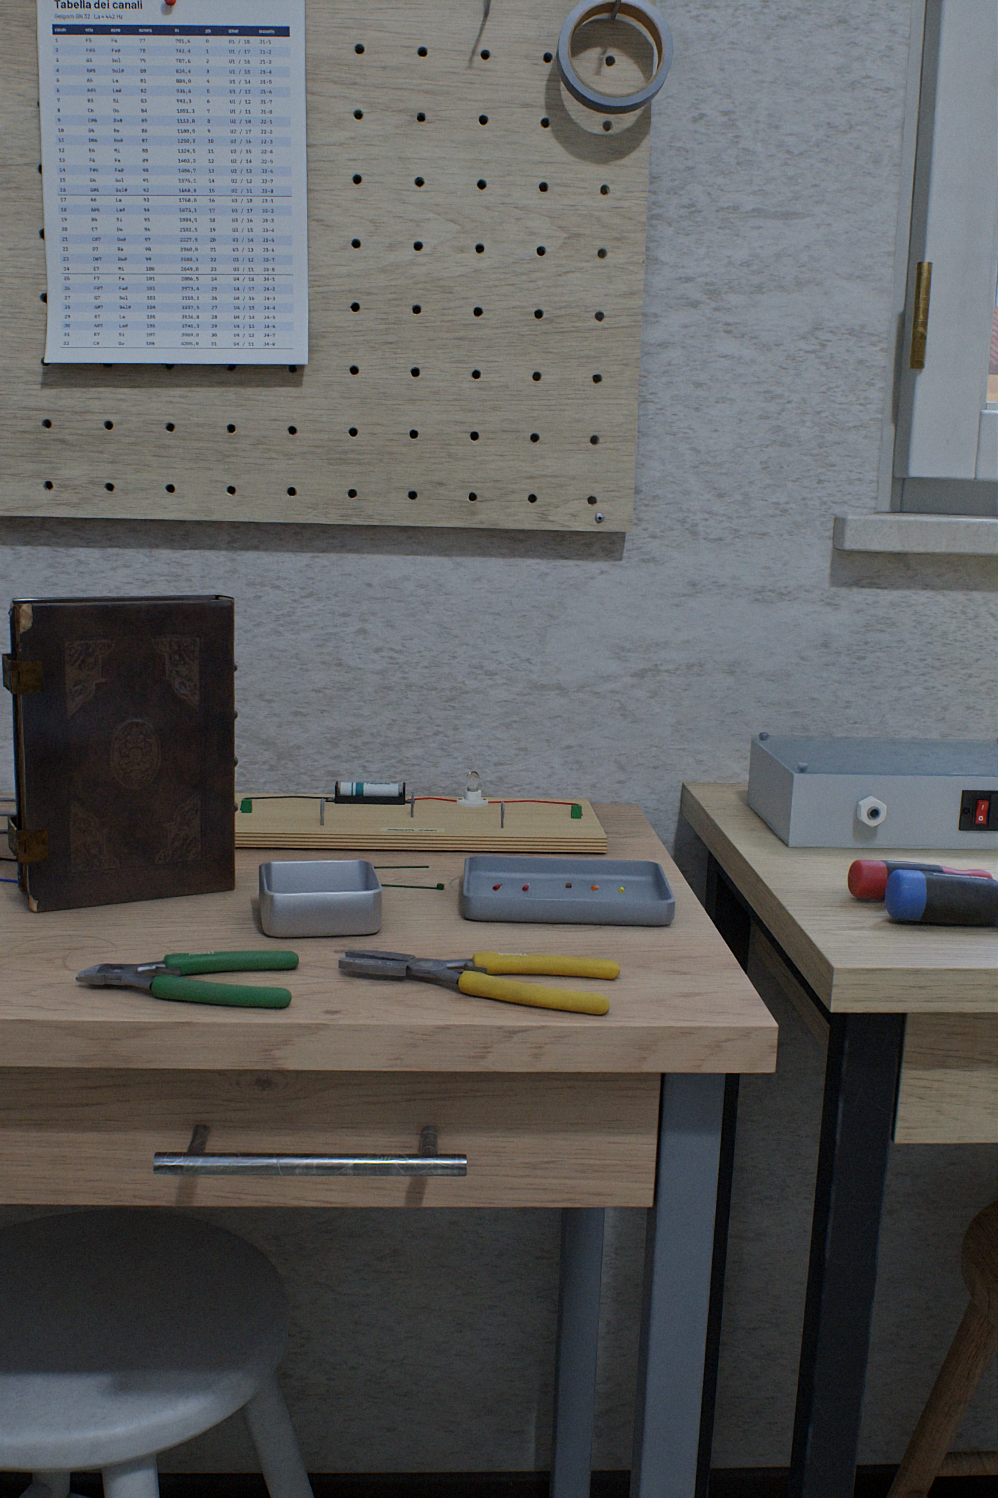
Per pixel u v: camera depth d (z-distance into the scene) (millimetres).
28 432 1182
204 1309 1045
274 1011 788
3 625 1236
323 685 1262
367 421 1195
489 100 1152
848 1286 901
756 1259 1394
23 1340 999
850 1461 926
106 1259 1106
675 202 1200
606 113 1134
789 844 1083
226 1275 1088
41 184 1145
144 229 1154
